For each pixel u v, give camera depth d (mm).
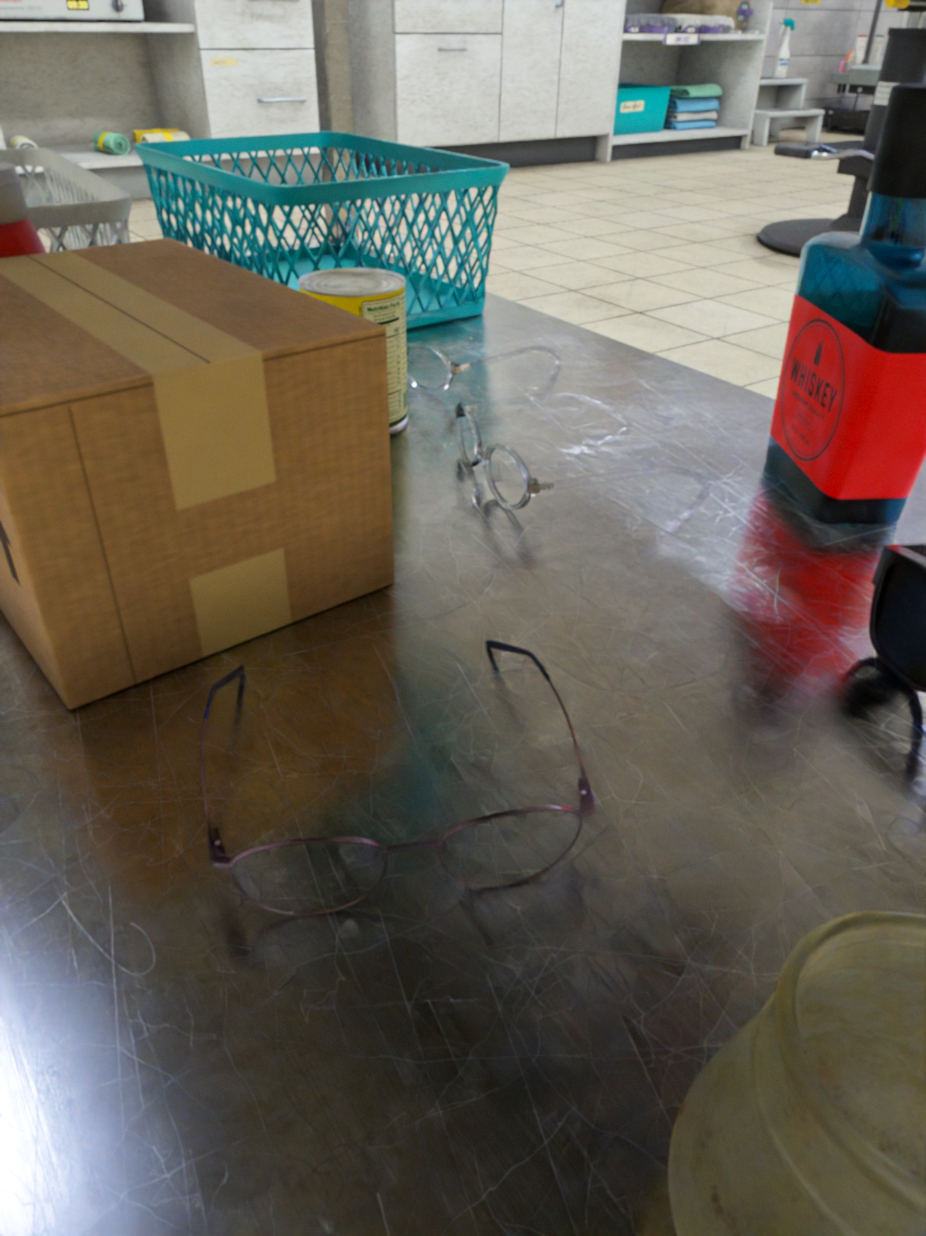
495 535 538
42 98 2883
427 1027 277
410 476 604
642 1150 248
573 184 3177
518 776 368
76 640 385
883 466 526
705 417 701
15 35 2769
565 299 1894
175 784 362
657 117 3843
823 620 467
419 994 286
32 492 345
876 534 545
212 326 407
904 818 352
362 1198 237
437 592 484
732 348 1630
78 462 351
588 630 456
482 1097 259
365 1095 259
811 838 343
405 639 447
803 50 4656
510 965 295
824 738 390
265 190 741
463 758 377
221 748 380
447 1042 273
